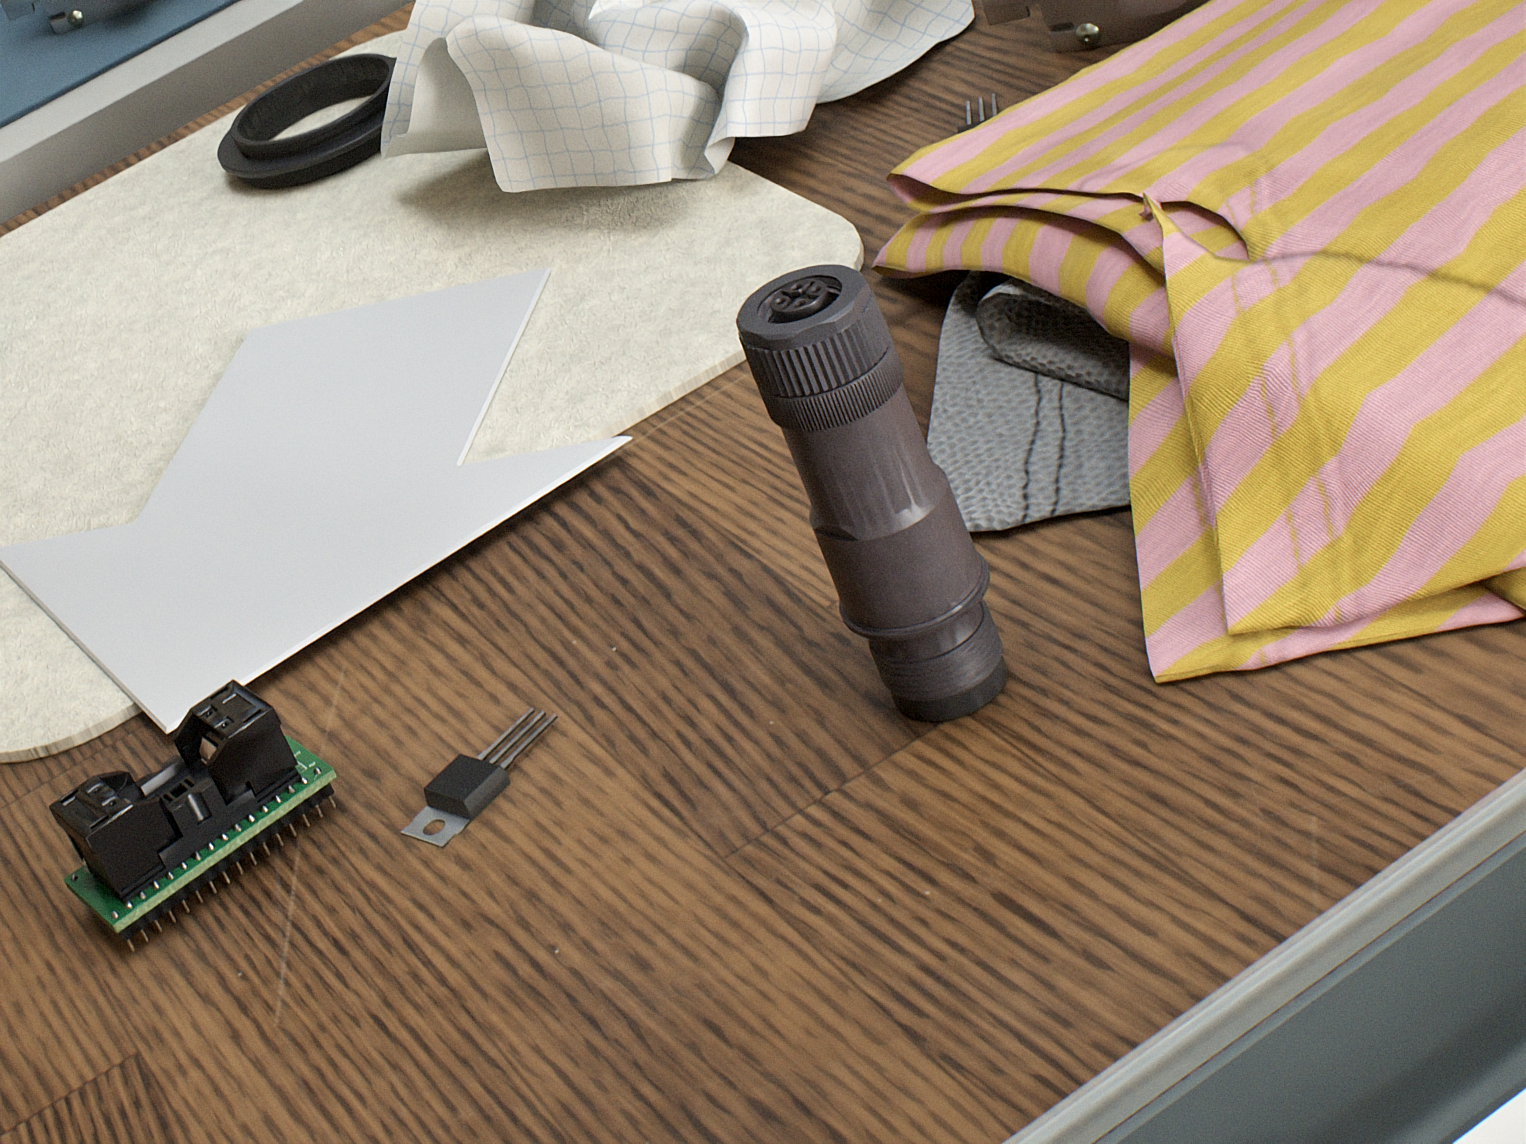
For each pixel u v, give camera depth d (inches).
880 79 24.21
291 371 23.89
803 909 15.95
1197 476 17.31
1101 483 18.15
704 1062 15.22
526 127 23.93
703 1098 14.99
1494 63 18.54
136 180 29.17
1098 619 17.14
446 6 25.53
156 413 24.33
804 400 16.10
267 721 18.24
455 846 17.68
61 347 26.29
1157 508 17.36
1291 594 16.28
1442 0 19.75
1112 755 16.05
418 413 22.39
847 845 16.27
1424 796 14.84
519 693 18.83
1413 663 15.74
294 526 21.61
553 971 16.32
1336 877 14.59
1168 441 17.58
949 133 23.31
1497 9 19.32
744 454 20.30
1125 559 17.54
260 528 21.79
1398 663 15.79
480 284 23.92
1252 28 21.20
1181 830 15.32
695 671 18.28
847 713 17.30
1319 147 18.53
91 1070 17.18
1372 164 18.05
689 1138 14.78
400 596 20.45
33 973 18.26
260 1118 16.21
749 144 24.58
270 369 24.08
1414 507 16.18
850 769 16.84
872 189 22.99
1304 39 20.09
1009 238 19.65
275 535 21.60
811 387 16.04
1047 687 16.78
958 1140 14.07
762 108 23.49
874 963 15.36
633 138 23.39
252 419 23.41
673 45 23.96
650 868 16.77
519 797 17.86
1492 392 16.45
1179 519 17.22
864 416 16.13
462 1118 15.57
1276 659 16.13
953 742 16.69
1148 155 19.41
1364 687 15.73
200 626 20.88
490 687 19.02
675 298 22.49
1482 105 18.04
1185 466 17.40
